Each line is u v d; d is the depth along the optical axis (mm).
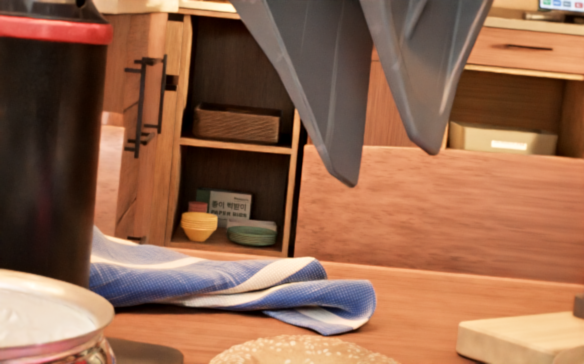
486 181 1033
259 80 5283
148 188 3509
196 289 696
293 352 538
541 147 4911
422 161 1028
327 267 862
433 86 440
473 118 5330
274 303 704
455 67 447
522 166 1036
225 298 705
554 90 5323
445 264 1028
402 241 1024
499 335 642
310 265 722
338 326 687
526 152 4911
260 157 5317
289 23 460
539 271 1034
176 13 4719
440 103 441
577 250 1035
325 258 1012
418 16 439
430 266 1027
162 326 666
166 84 4689
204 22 5254
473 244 1031
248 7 459
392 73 430
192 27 4898
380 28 429
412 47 437
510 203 1034
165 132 4709
